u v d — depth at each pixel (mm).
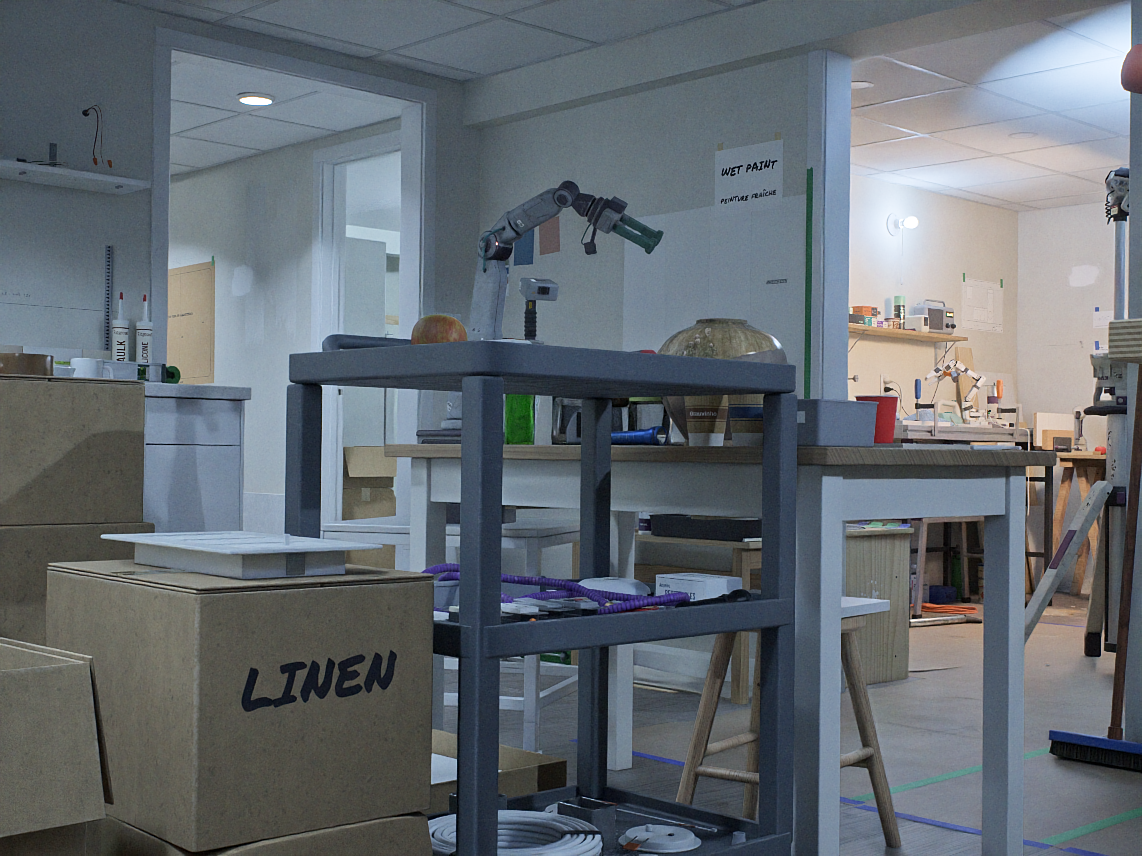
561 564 5352
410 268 5557
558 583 2203
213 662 1573
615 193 5185
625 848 2166
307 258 6762
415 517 3076
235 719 1590
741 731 3940
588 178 5285
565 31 4959
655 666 4989
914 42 4451
